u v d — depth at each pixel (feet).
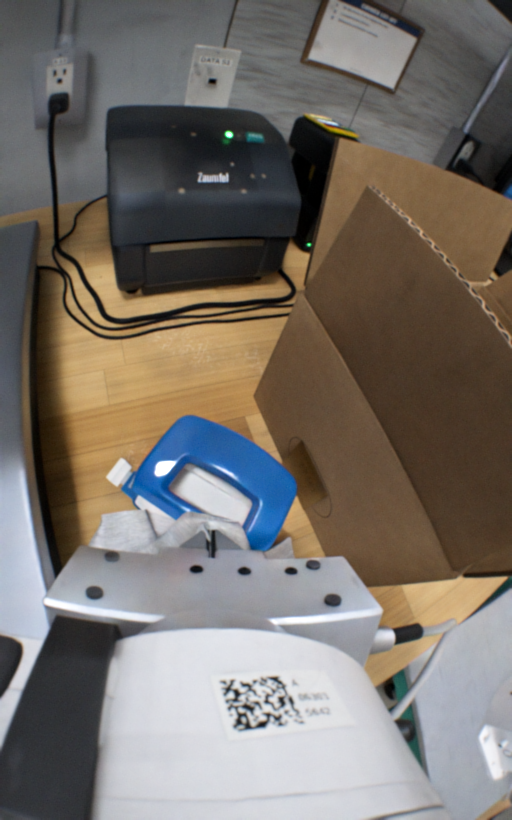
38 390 0.924
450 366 0.394
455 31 1.004
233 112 1.057
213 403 1.062
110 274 1.230
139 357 1.076
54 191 1.002
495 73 1.246
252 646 0.183
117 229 0.896
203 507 0.858
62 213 1.371
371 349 0.548
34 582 0.466
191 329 1.186
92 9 0.639
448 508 0.462
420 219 0.688
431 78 1.351
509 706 0.933
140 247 0.983
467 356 0.362
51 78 0.788
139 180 0.856
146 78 1.066
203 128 0.932
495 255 0.928
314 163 1.351
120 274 1.040
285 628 0.300
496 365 0.324
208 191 0.945
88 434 0.906
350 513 0.735
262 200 1.024
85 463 0.864
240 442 0.782
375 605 0.326
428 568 0.530
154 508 0.823
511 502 0.341
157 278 1.124
